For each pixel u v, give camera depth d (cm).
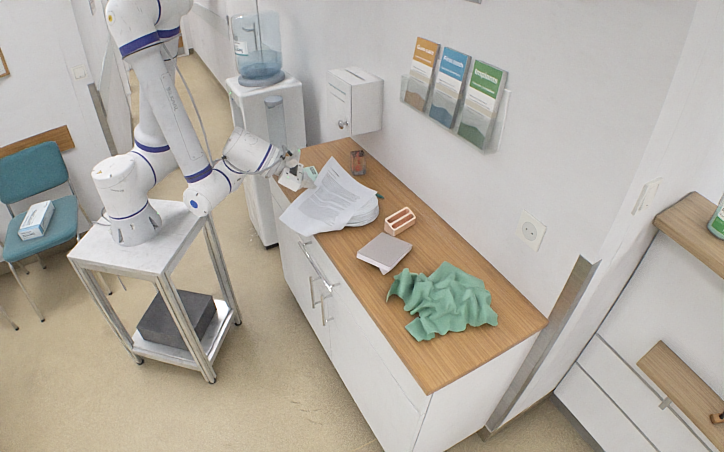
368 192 135.7
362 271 116.8
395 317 104.3
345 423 162.3
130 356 185.6
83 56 183.6
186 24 567.9
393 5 116.9
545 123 83.3
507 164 99.1
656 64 55.3
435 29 104.5
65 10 164.6
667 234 85.6
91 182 228.5
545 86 79.5
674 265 95.0
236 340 194.4
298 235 155.8
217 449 152.7
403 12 113.9
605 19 60.6
